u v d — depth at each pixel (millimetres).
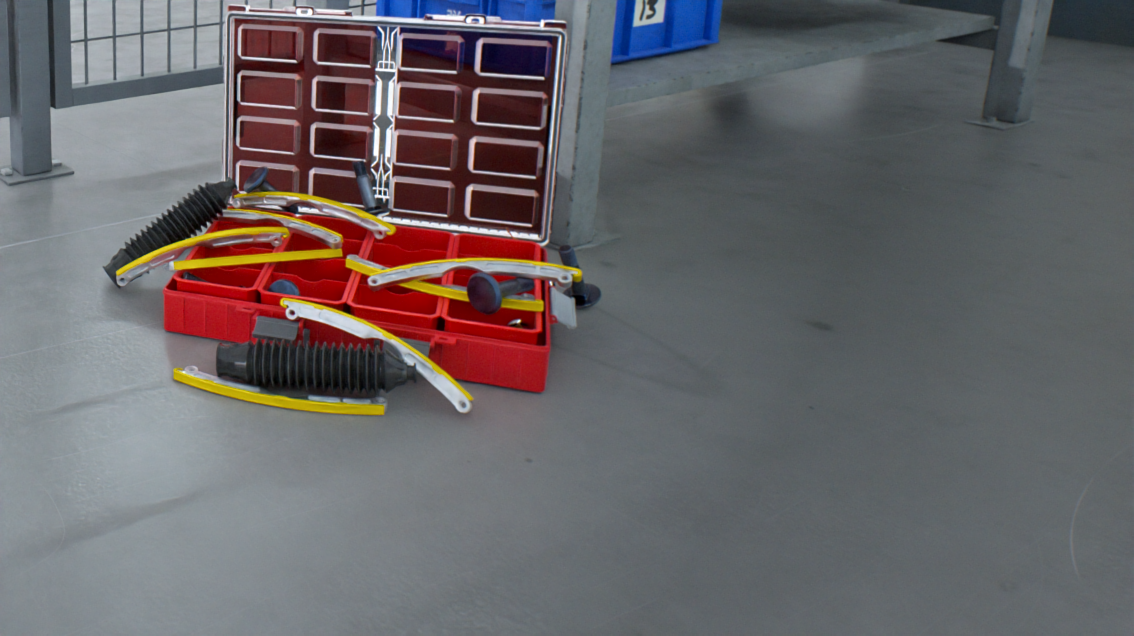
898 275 1277
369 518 864
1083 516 850
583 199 1351
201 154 1763
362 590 786
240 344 1061
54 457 953
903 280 1264
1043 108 1928
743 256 1338
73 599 782
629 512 865
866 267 1300
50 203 1559
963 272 1282
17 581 801
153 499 893
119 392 1056
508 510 871
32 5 1606
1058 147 1718
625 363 1092
